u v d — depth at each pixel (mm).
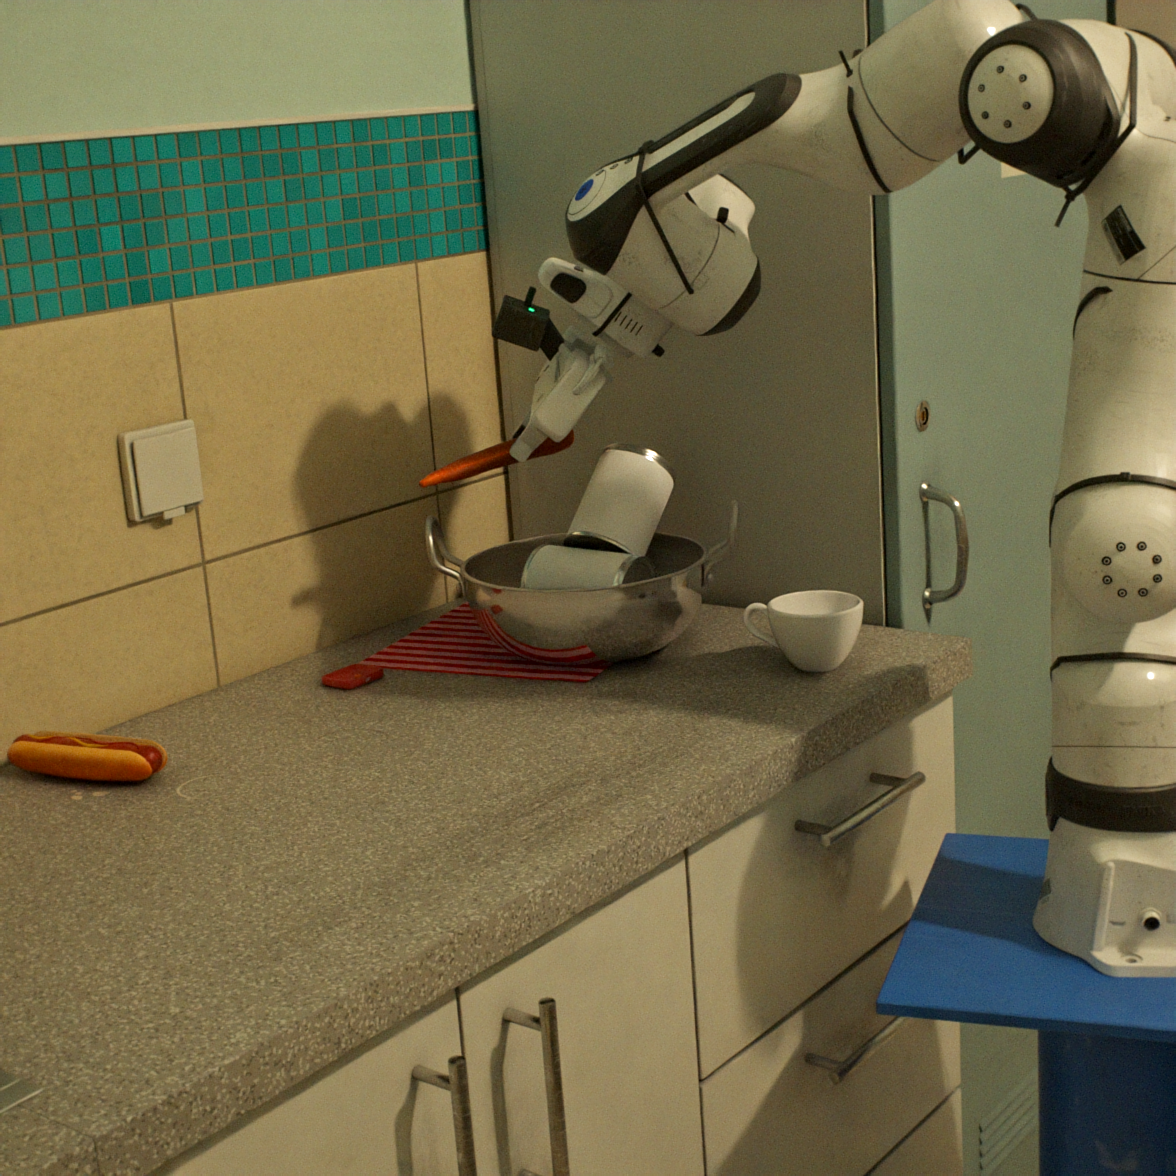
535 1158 1354
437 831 1399
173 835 1429
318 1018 1132
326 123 1844
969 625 1953
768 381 1862
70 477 1648
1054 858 1497
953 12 1415
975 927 1535
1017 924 1535
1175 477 1337
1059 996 1412
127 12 1647
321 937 1232
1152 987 1415
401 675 1792
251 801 1488
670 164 1556
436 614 2000
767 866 1567
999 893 1595
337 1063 1180
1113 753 1431
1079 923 1467
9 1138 1012
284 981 1173
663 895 1449
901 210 1751
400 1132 1234
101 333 1658
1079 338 1389
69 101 1610
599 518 1836
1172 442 1345
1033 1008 1397
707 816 1449
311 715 1692
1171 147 1320
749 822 1537
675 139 1572
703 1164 1537
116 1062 1086
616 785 1466
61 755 1554
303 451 1865
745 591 1943
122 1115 1027
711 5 1798
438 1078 1223
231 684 1803
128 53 1653
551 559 1831
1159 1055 1476
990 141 1345
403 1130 1236
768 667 1735
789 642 1692
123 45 1648
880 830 1718
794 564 1897
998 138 1339
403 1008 1192
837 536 1857
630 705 1655
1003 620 2016
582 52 1903
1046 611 2102
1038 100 1310
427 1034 1245
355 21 1863
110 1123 1020
